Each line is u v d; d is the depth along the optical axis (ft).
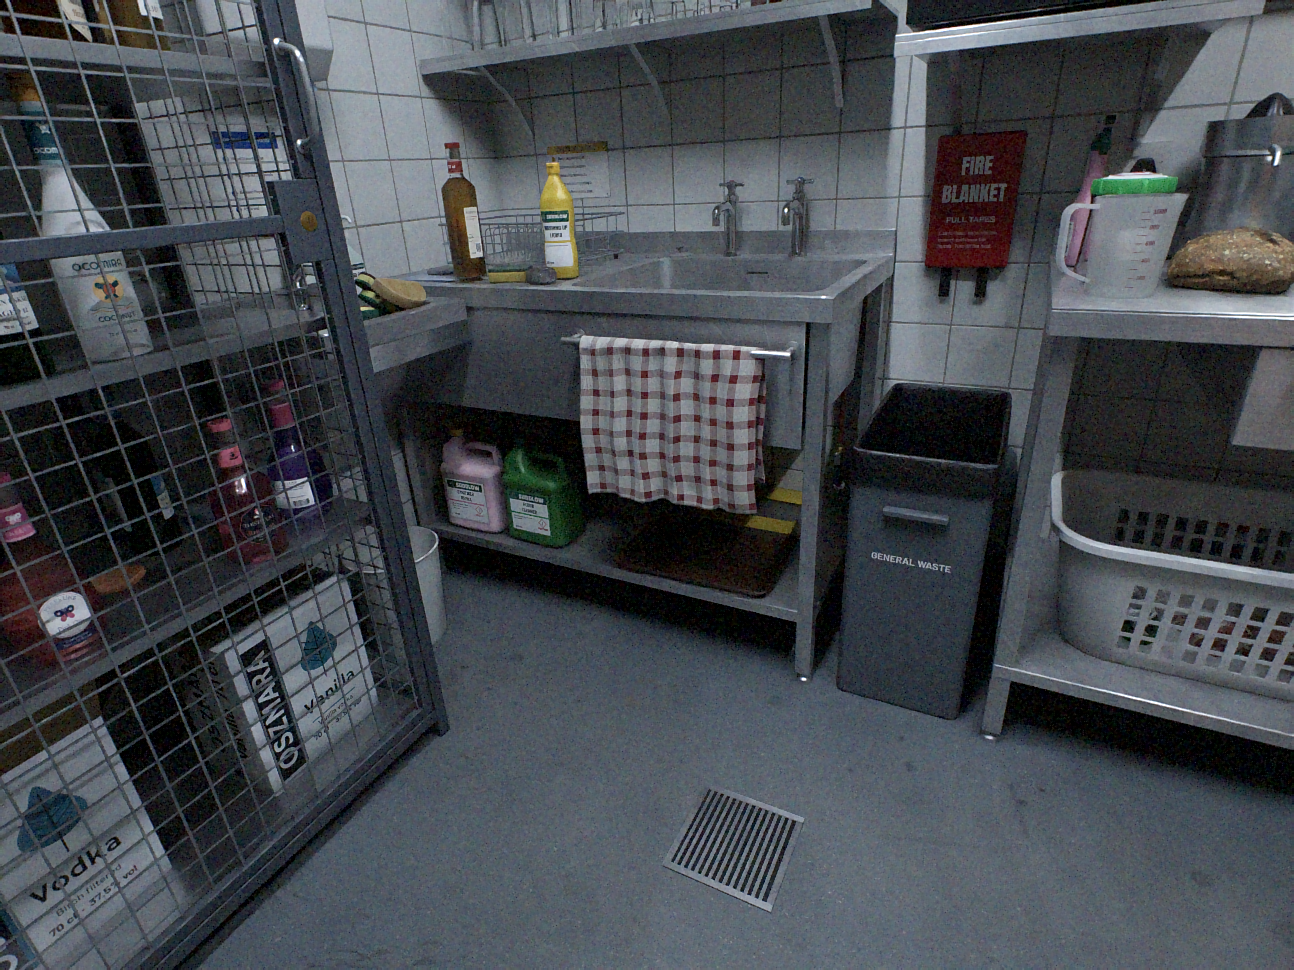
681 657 5.776
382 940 3.749
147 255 4.474
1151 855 3.961
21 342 2.633
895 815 4.289
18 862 3.256
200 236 3.113
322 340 4.333
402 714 4.954
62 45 2.675
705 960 3.567
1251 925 3.582
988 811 4.280
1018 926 3.639
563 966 3.576
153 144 4.392
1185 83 4.581
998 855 4.010
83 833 3.486
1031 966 3.459
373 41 5.684
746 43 5.696
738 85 5.845
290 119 3.402
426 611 5.932
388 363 4.808
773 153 5.921
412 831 4.367
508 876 4.052
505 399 5.624
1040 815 4.235
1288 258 3.470
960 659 4.754
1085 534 5.146
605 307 4.848
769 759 4.742
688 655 5.795
